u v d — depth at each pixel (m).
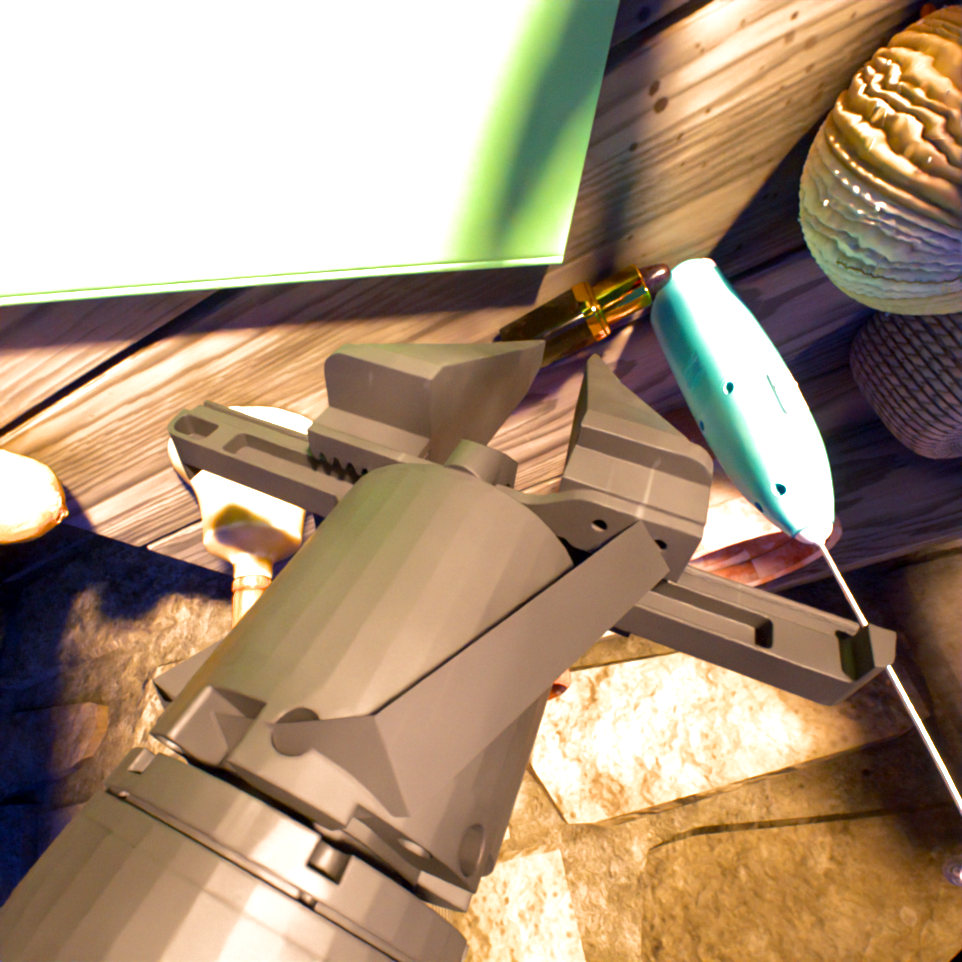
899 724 0.327
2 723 0.737
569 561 0.104
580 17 0.132
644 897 0.357
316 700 0.068
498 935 0.378
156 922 0.051
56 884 0.055
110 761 0.626
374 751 0.061
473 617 0.082
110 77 0.126
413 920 0.060
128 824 0.058
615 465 0.111
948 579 0.348
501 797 0.076
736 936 0.323
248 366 0.226
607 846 0.378
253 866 0.056
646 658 0.412
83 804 0.607
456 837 0.067
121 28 0.118
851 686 0.101
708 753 0.364
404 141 0.150
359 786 0.062
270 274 0.179
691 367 0.206
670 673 0.397
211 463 0.138
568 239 0.200
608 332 0.218
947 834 0.302
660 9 0.142
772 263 0.230
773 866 0.331
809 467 0.166
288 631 0.076
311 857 0.059
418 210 0.169
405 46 0.131
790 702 0.355
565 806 0.390
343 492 0.133
